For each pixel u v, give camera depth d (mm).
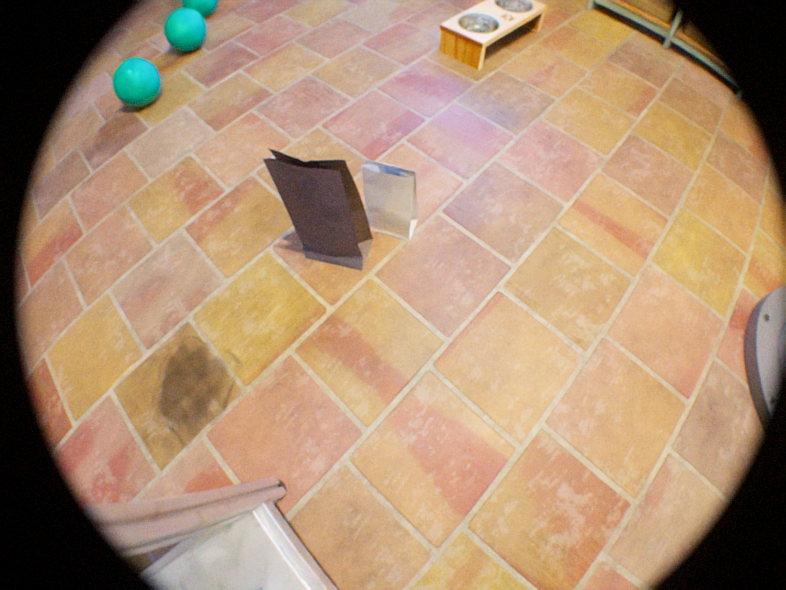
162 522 298
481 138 1037
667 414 688
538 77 1168
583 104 1106
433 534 614
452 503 636
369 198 806
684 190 945
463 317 796
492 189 952
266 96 1156
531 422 696
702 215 906
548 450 671
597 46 1269
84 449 675
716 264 839
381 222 865
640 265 842
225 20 1435
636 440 670
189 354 772
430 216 919
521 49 1248
